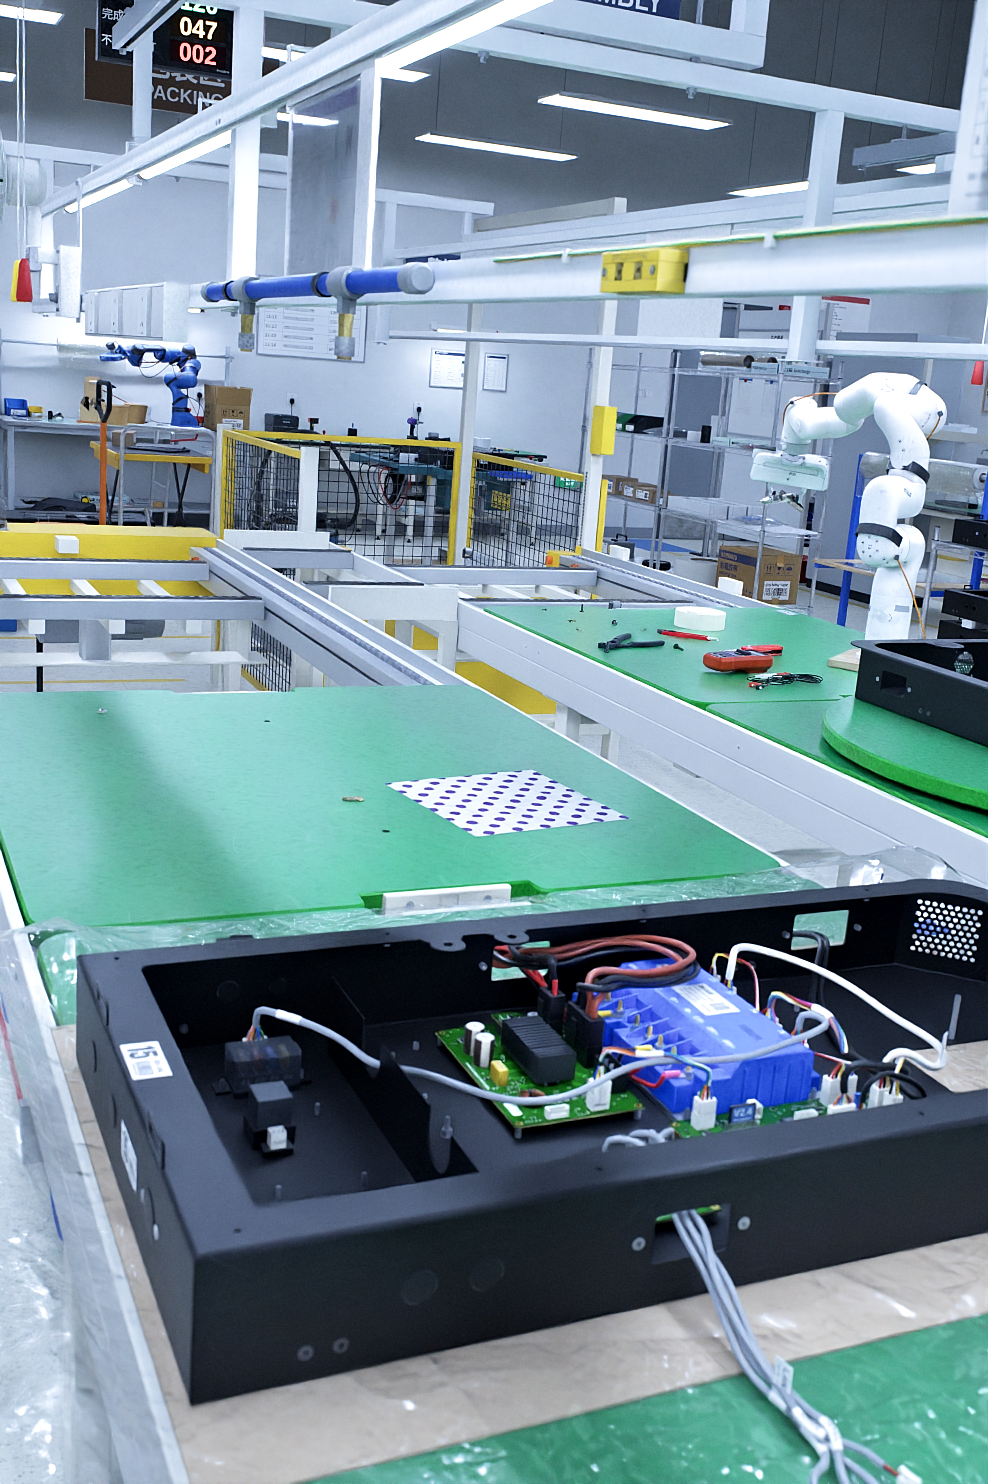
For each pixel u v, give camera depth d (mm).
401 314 12017
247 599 3924
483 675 5451
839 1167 1016
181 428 8070
